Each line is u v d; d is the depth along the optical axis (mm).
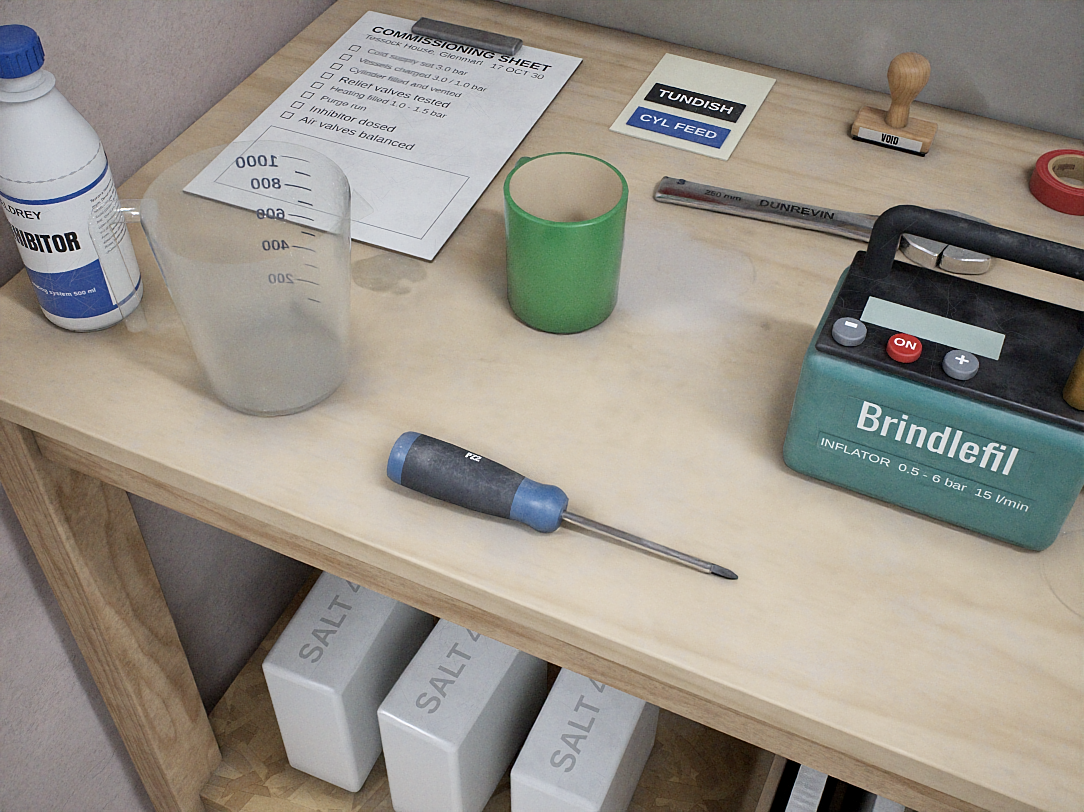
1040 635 664
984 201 931
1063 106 981
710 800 1268
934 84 1015
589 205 831
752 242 896
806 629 665
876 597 680
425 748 1111
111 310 817
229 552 1326
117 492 969
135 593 1039
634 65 1064
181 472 744
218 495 743
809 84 1044
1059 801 598
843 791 1166
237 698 1347
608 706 1118
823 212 903
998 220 915
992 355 660
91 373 799
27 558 1012
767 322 836
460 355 812
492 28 1106
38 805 1140
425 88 1029
